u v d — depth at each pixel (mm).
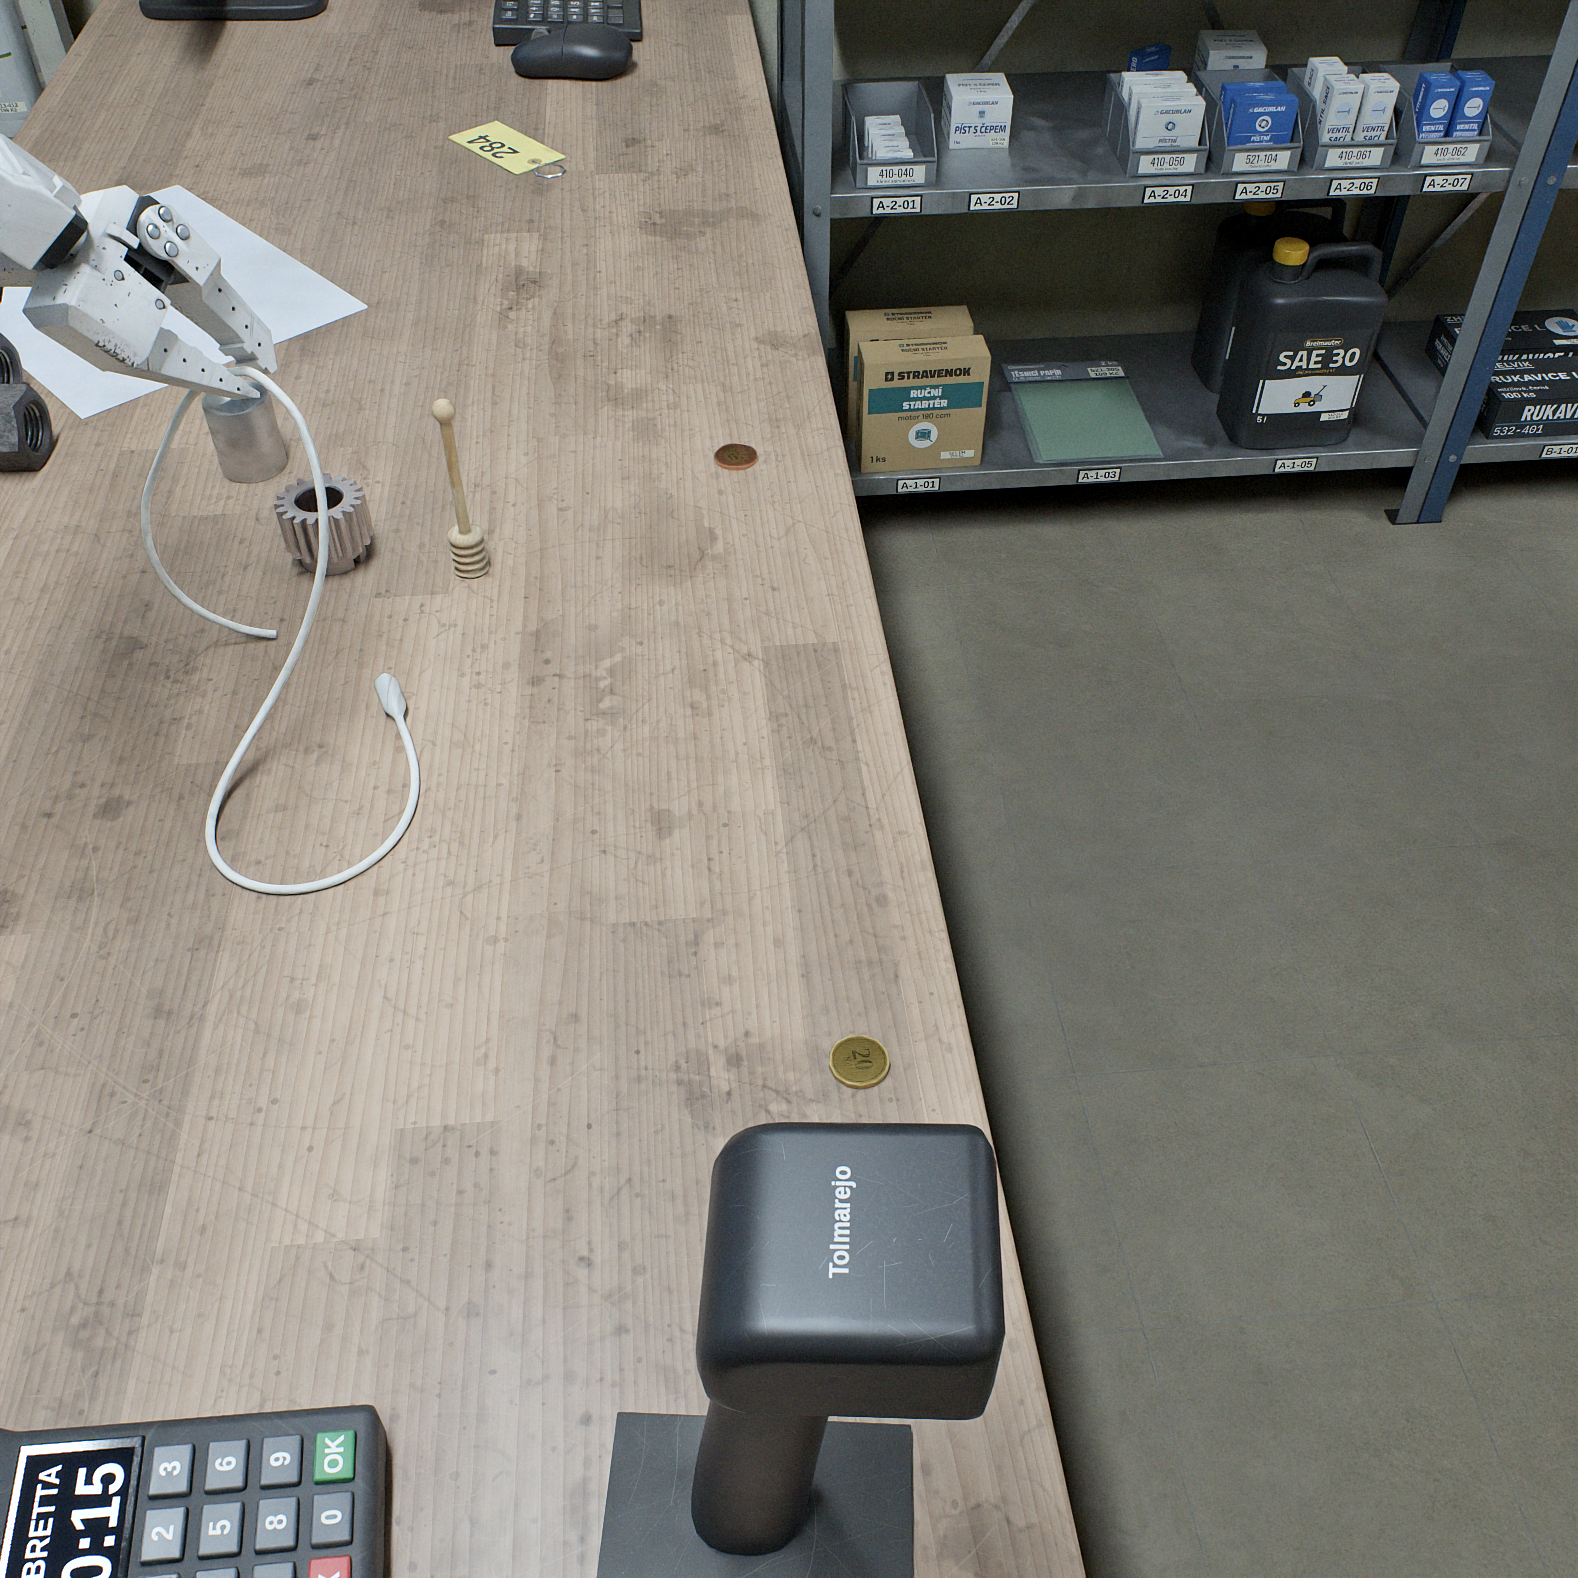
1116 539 2458
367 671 826
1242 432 2368
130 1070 646
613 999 673
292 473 958
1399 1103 1716
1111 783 2070
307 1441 512
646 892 716
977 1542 515
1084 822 2019
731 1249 387
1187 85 2052
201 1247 589
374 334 1079
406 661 832
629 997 674
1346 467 2402
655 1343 563
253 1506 494
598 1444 537
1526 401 2366
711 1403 460
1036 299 2596
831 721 799
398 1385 552
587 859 731
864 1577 503
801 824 747
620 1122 629
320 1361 558
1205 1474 1430
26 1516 479
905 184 2028
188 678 821
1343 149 2054
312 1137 624
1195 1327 1531
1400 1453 1445
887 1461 530
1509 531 2477
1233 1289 1560
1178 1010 1805
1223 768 2091
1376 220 2539
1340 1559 1378
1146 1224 1610
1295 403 2328
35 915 705
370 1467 510
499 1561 510
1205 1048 1767
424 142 1308
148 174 1261
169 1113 631
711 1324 377
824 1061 650
